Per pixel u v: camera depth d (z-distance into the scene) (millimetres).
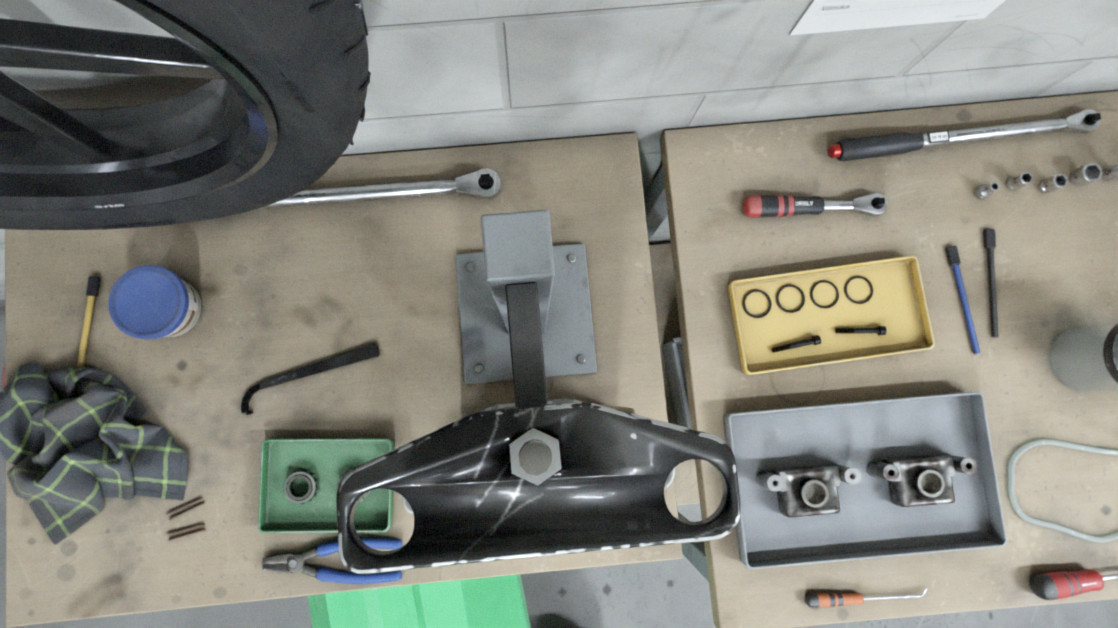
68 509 873
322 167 579
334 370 899
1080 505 896
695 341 910
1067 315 922
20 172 631
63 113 577
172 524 875
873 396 906
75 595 864
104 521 874
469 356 894
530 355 480
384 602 1021
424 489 406
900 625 1748
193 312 879
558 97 814
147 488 877
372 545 864
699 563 1045
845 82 848
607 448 410
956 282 922
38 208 643
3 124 632
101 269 908
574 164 934
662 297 1645
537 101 820
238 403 892
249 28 366
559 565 877
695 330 912
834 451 894
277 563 861
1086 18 745
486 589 1071
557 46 695
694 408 903
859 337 910
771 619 874
